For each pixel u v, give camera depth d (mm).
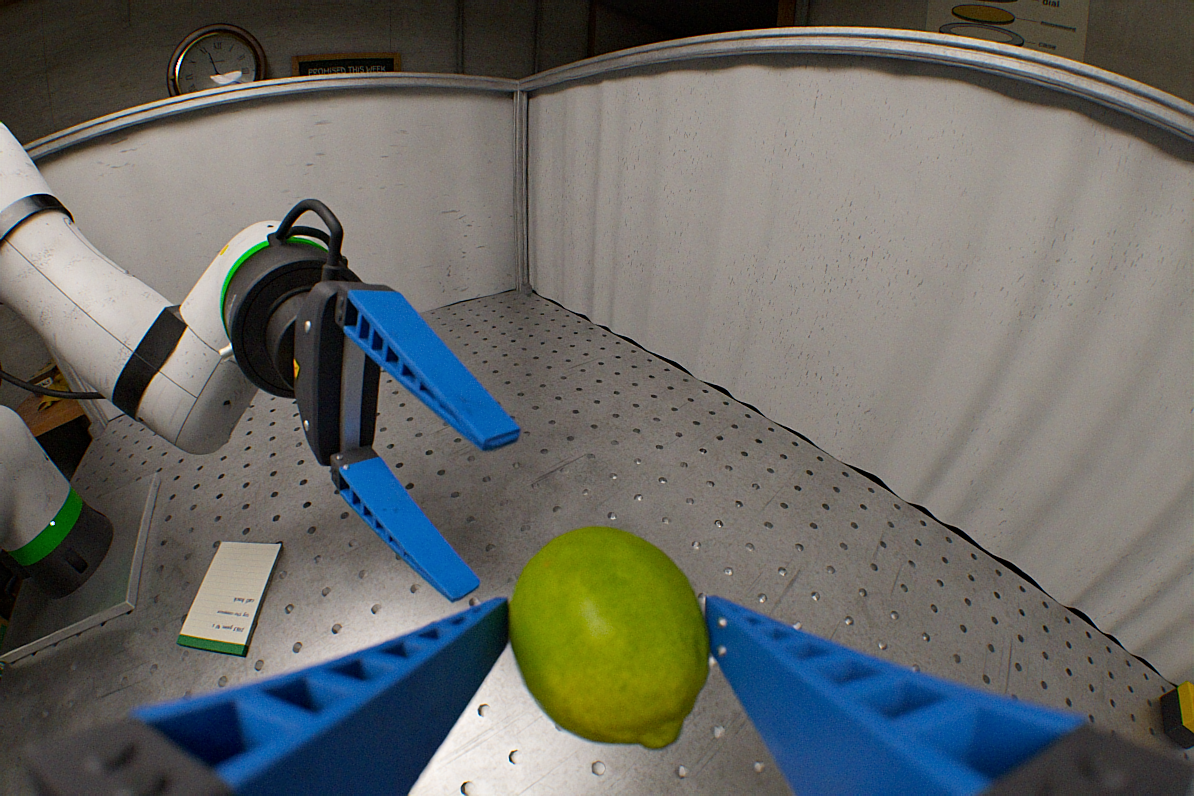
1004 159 251
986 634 280
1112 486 225
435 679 52
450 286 1023
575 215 880
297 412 582
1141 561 183
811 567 396
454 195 899
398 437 555
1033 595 304
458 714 57
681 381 748
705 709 268
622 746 241
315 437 162
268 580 314
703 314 698
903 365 442
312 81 510
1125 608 191
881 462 517
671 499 489
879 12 581
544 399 668
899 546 411
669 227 688
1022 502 333
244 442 499
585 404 663
